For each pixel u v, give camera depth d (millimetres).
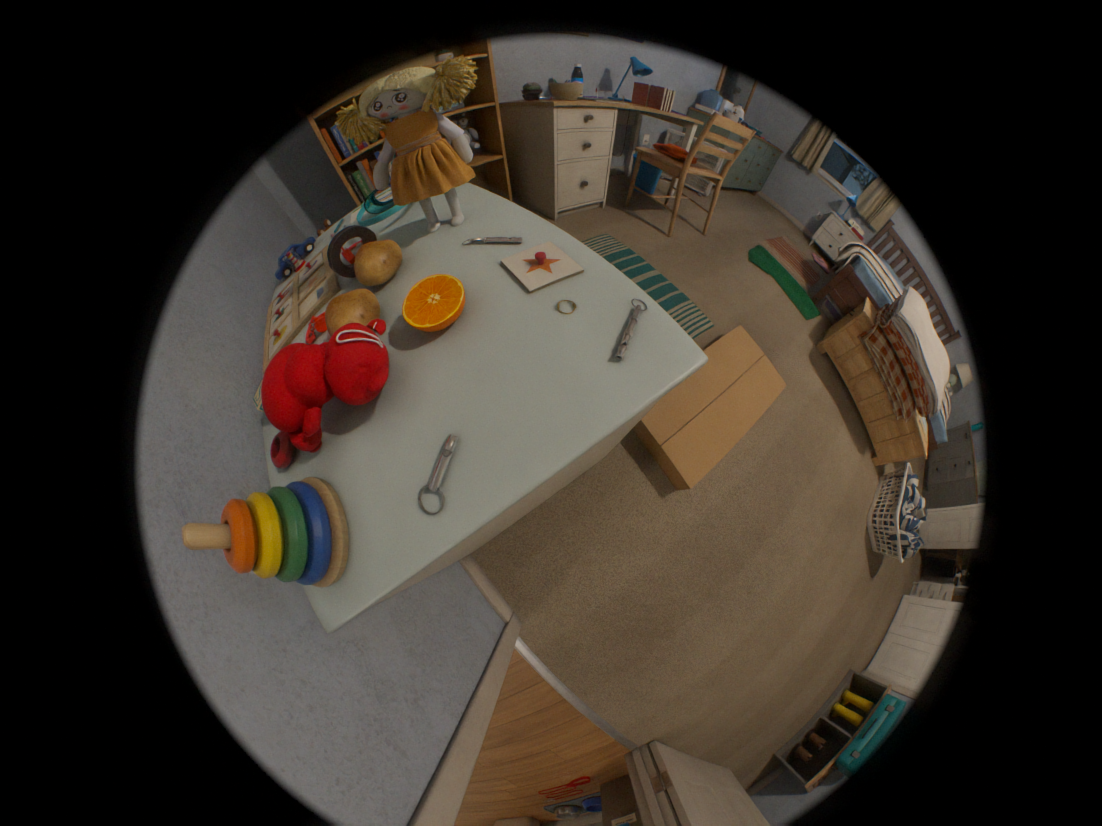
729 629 739
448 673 339
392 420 222
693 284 987
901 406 472
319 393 161
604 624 756
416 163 143
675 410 762
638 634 748
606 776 600
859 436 874
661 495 826
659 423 755
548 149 612
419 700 239
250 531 97
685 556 792
